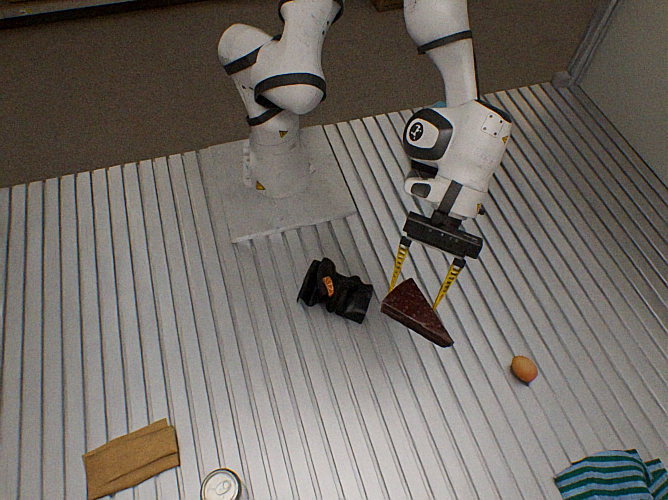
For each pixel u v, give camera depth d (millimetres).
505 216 1284
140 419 981
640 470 916
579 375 1069
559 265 1206
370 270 1183
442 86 2685
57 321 1089
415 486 930
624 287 1178
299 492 919
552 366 1066
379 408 1014
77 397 1001
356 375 1043
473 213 830
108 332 1079
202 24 2927
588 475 927
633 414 1015
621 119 1448
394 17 3022
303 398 1013
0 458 946
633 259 1222
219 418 987
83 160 2323
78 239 1219
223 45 1025
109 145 2379
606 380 1053
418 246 1224
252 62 979
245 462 955
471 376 1049
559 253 1233
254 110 1088
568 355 1093
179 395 1009
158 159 1355
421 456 959
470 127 795
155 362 1045
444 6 858
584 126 1475
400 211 1282
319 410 1002
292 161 1203
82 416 981
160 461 928
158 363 1044
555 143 1433
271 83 965
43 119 2462
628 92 1402
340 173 1324
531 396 1029
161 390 1014
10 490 907
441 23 870
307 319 1111
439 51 919
